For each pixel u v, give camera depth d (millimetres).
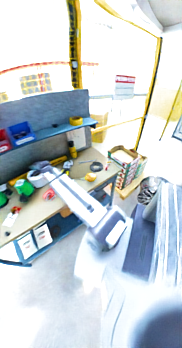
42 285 915
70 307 783
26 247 995
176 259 234
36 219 682
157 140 3473
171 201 357
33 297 785
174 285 188
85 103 984
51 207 755
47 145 969
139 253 447
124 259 436
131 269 402
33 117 756
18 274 939
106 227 376
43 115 799
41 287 896
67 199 457
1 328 607
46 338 586
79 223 1295
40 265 1073
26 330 604
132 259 430
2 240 548
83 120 1017
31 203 763
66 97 836
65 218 1327
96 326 653
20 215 687
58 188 494
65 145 1107
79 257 435
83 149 1311
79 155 1220
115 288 117
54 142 1002
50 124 879
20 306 690
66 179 536
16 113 659
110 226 382
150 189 1419
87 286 975
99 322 681
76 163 1119
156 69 1425
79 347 569
